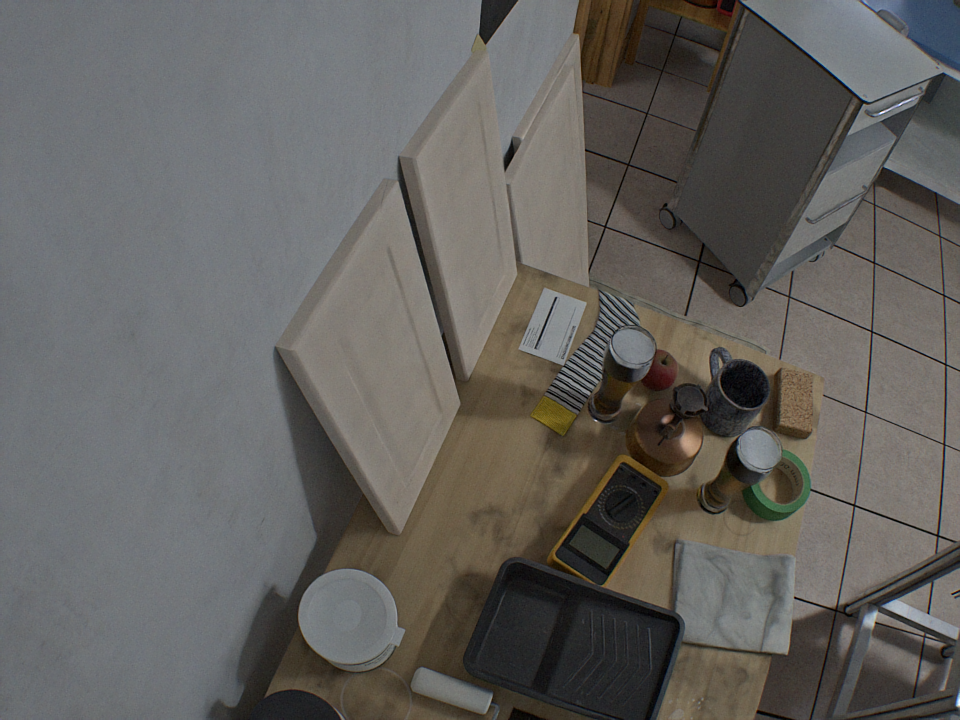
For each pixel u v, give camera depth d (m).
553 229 1.550
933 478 1.886
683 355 1.168
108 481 0.434
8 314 0.298
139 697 0.563
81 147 0.309
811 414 1.092
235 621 0.767
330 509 1.015
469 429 1.076
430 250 0.883
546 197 1.454
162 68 0.345
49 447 0.361
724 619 0.935
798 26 1.529
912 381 2.064
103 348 0.388
